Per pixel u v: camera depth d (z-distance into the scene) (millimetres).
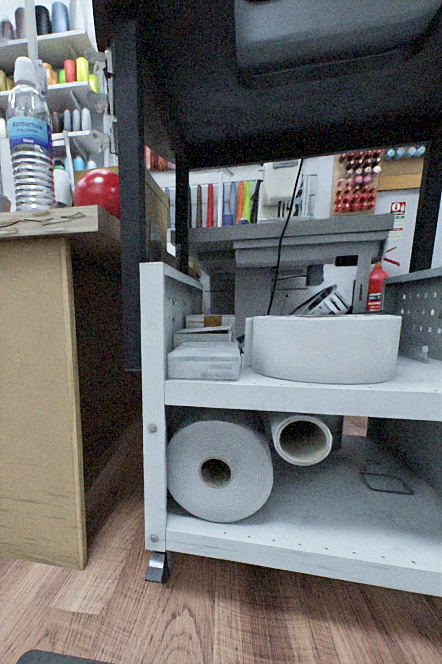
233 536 599
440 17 545
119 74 521
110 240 647
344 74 665
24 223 598
